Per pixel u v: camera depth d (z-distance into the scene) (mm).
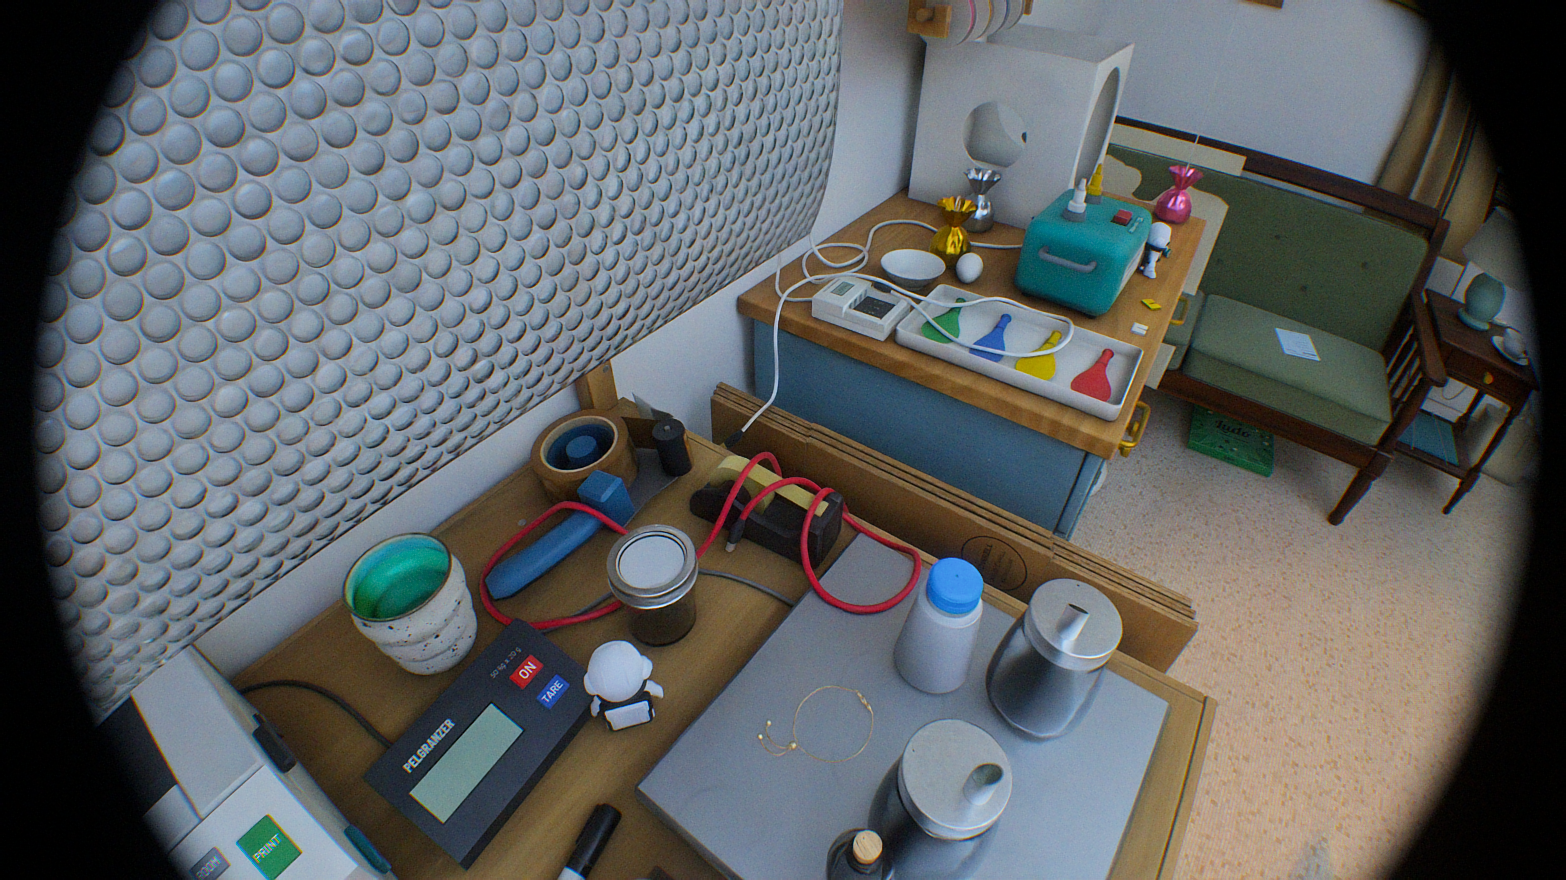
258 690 514
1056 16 1769
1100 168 952
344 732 493
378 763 434
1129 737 472
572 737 497
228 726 348
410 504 650
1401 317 1857
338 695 517
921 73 1219
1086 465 800
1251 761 1304
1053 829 423
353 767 472
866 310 933
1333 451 1719
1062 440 790
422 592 557
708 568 631
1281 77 1947
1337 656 1489
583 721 505
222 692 391
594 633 575
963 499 802
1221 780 1278
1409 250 1747
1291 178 1921
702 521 676
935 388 862
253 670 528
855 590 574
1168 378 1917
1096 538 1793
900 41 1108
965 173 1140
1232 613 1599
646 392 904
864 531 661
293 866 314
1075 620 404
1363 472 1696
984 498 925
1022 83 1061
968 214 1010
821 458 874
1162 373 1904
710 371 1016
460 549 642
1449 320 1699
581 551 644
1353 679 1437
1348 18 1730
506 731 471
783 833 423
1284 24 1859
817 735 476
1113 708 490
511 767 458
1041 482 852
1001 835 421
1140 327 936
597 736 504
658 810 435
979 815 335
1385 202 1785
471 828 426
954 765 356
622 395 865
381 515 625
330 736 489
